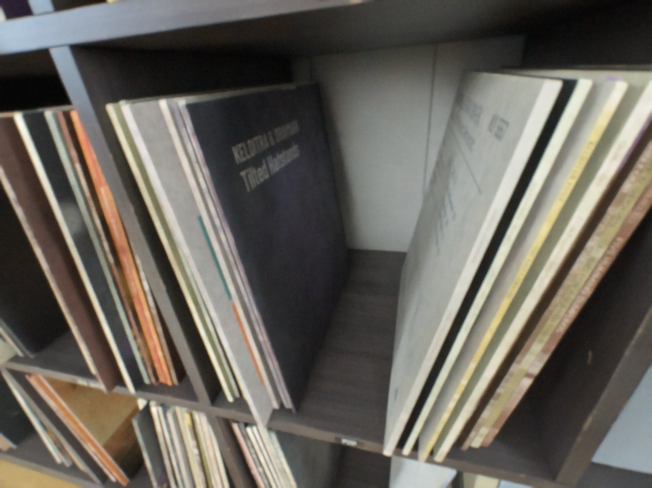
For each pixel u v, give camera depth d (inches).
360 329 17.68
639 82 5.24
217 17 6.31
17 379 18.81
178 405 14.89
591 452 9.56
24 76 16.14
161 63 10.17
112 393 23.48
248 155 10.60
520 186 6.58
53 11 7.14
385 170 22.74
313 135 16.91
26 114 8.68
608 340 8.33
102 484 24.76
